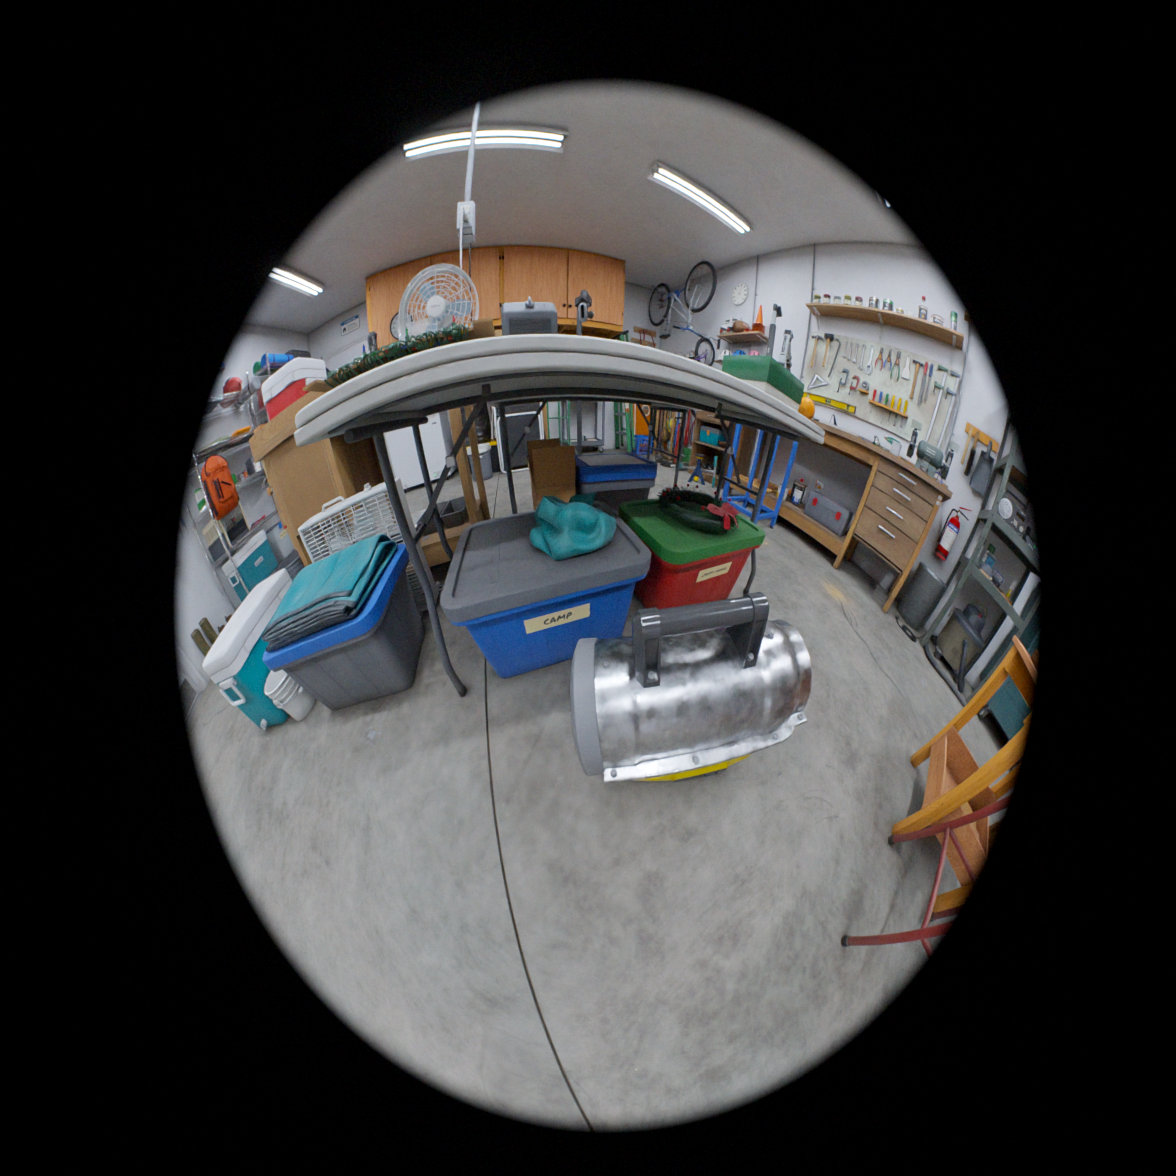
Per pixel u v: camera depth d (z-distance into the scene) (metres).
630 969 0.237
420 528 0.527
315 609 0.340
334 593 0.384
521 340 0.228
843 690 0.668
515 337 0.224
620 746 0.342
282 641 0.285
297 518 0.509
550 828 0.440
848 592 1.177
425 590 0.531
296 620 0.311
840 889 0.245
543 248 1.565
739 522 0.899
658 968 0.235
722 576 0.892
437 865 0.330
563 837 0.429
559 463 1.136
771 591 1.119
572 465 1.171
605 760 0.352
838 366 1.131
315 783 0.322
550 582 0.529
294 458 0.398
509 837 0.413
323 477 0.528
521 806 0.467
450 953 0.205
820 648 0.831
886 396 0.822
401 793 0.418
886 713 0.556
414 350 0.208
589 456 1.446
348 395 0.152
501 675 0.698
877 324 0.613
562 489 1.231
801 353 1.419
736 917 0.286
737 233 0.971
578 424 1.684
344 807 0.327
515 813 0.453
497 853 0.384
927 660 0.702
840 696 0.652
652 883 0.363
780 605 1.037
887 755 0.443
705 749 0.362
